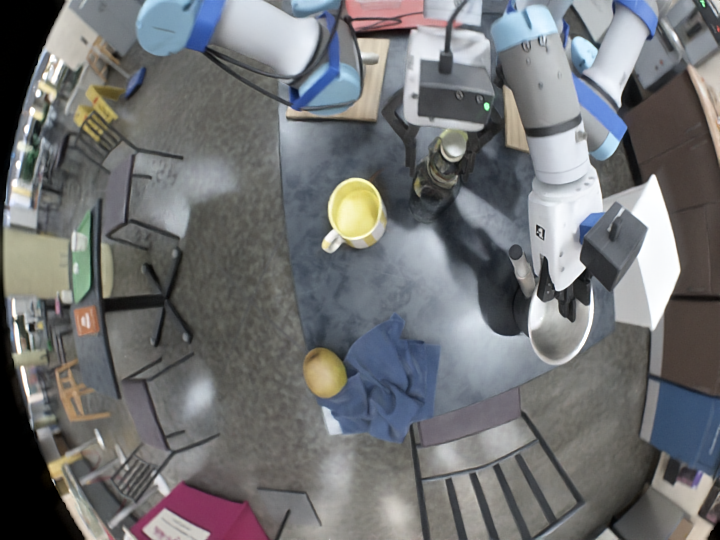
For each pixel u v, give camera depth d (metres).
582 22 1.303
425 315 0.454
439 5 0.174
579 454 1.131
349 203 0.458
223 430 1.130
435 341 0.452
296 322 1.179
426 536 0.412
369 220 0.457
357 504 1.115
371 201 0.459
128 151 1.237
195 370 1.150
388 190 0.467
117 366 1.121
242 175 1.220
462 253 0.461
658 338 1.063
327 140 0.472
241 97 1.251
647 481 1.038
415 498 1.122
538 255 0.244
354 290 0.456
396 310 0.454
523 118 0.190
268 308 1.181
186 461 1.097
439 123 0.265
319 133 0.473
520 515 0.404
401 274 0.458
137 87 1.237
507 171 0.471
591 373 1.168
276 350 1.169
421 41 0.205
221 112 1.245
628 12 0.111
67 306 0.997
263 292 1.185
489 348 0.451
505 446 1.144
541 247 0.232
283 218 1.207
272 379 1.159
